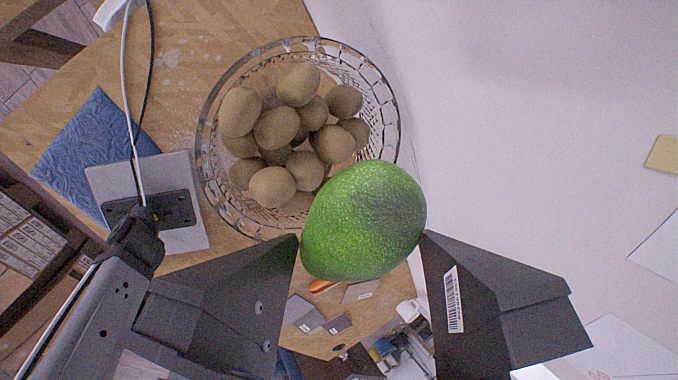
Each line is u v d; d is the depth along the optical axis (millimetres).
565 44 83
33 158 178
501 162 199
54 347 84
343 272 114
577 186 125
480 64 154
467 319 55
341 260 108
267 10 287
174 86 273
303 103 210
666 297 75
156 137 289
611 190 97
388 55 252
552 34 86
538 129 138
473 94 183
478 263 64
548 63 100
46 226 579
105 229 283
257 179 222
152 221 273
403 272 834
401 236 100
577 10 66
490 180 230
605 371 142
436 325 85
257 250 98
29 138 167
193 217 354
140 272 191
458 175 283
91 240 827
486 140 203
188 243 375
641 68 55
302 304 613
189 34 248
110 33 184
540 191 166
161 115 280
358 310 810
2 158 459
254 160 250
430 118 266
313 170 258
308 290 618
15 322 507
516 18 100
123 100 235
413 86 254
